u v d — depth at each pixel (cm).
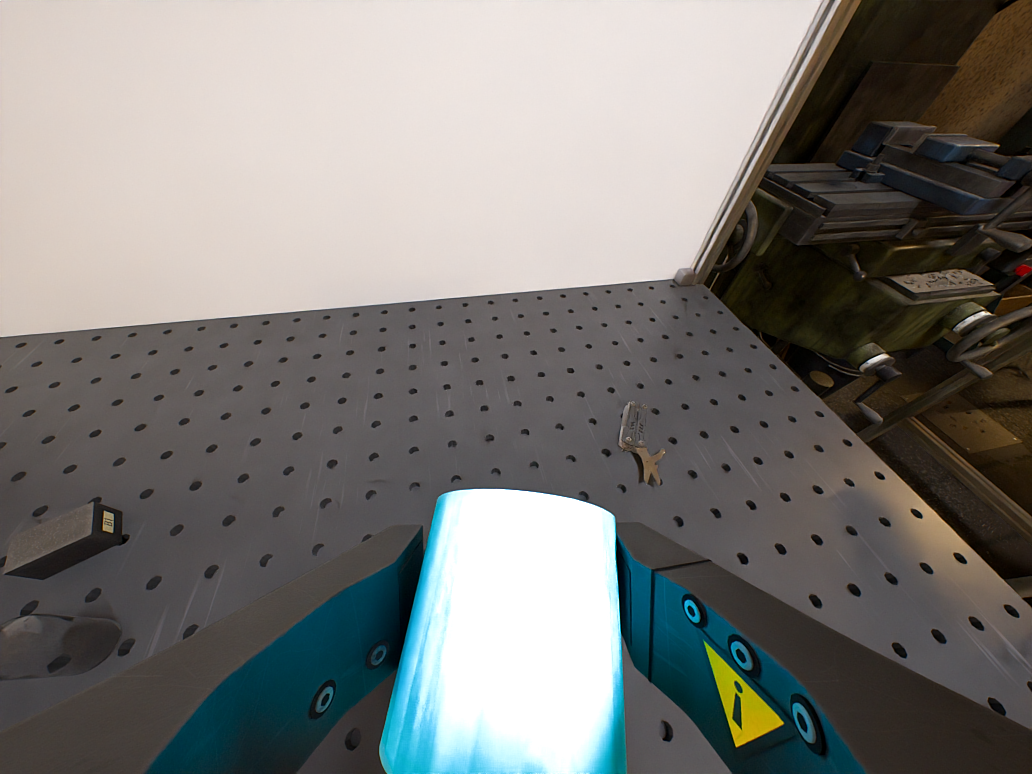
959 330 76.8
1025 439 149.8
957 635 31.6
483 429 44.2
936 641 31.2
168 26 32.1
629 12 38.1
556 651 5.9
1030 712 28.2
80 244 44.2
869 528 37.9
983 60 120.1
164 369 48.5
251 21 32.9
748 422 47.0
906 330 80.4
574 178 50.9
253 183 43.0
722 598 5.8
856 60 74.6
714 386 51.2
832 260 84.9
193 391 46.2
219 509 36.0
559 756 5.2
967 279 76.7
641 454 41.1
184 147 39.0
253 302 55.4
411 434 43.2
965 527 122.0
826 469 42.6
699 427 46.0
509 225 54.5
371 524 35.7
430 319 58.7
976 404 162.5
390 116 40.7
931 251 72.7
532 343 55.8
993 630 32.0
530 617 6.0
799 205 63.8
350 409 45.4
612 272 66.4
